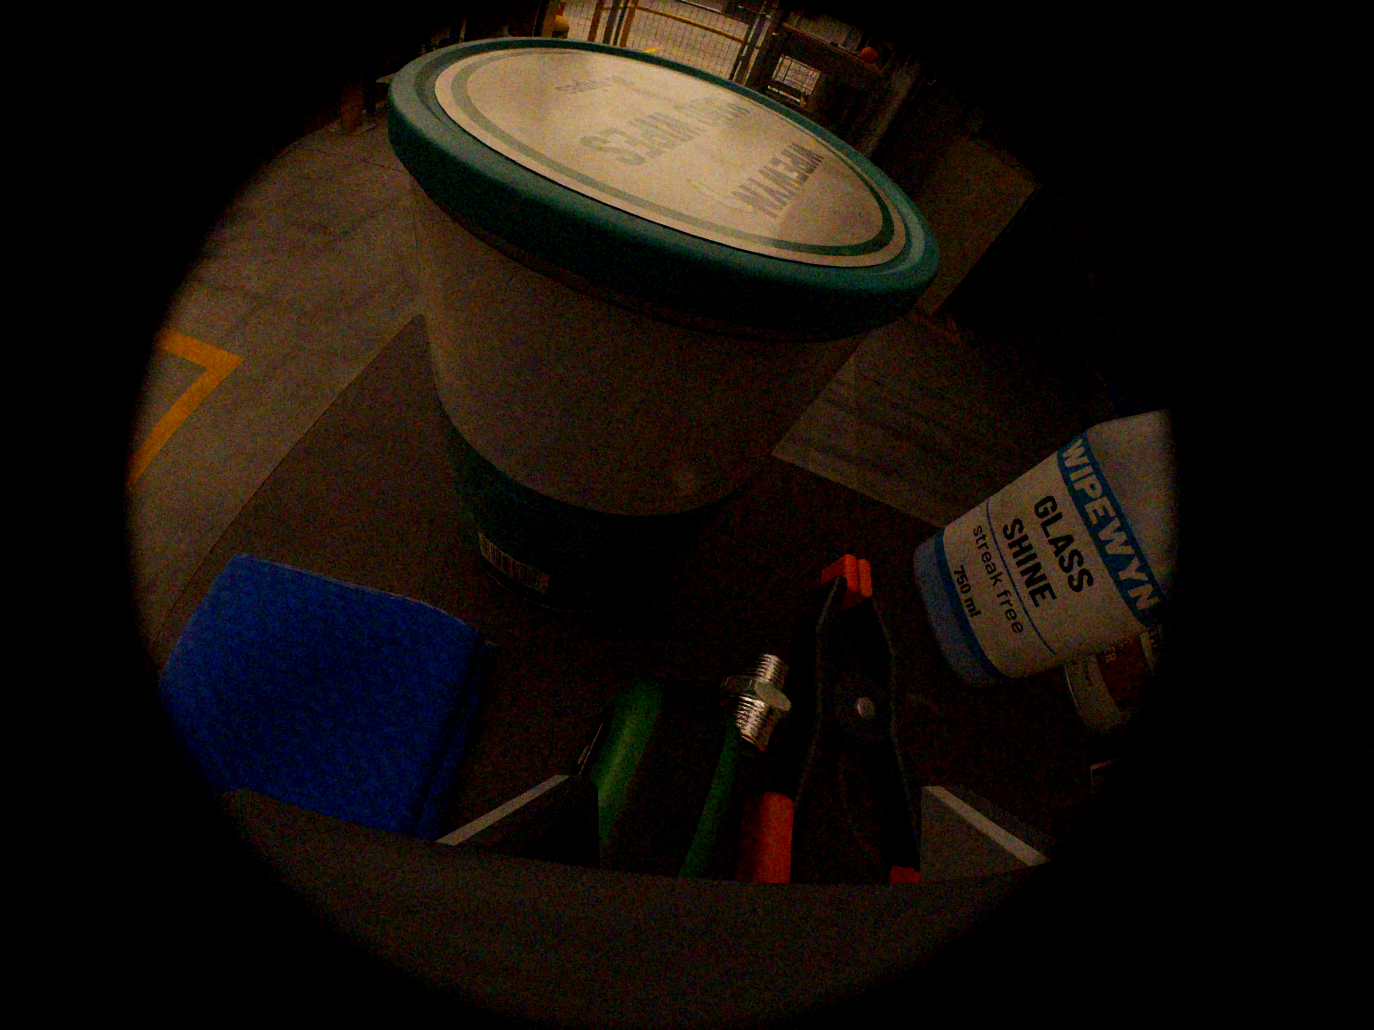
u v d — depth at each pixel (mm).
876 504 298
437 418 237
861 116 1867
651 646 208
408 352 253
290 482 197
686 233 67
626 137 81
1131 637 168
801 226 80
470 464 135
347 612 163
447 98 73
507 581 190
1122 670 231
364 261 1489
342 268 1445
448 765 158
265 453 1057
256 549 179
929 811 72
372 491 207
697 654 212
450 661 164
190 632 143
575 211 59
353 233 1551
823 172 104
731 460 116
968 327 2648
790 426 122
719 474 121
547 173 65
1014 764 228
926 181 2020
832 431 1705
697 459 109
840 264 76
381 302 1413
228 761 129
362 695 157
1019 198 1918
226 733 131
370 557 192
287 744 142
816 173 102
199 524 926
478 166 59
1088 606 174
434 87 75
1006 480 1909
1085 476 178
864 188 108
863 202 101
